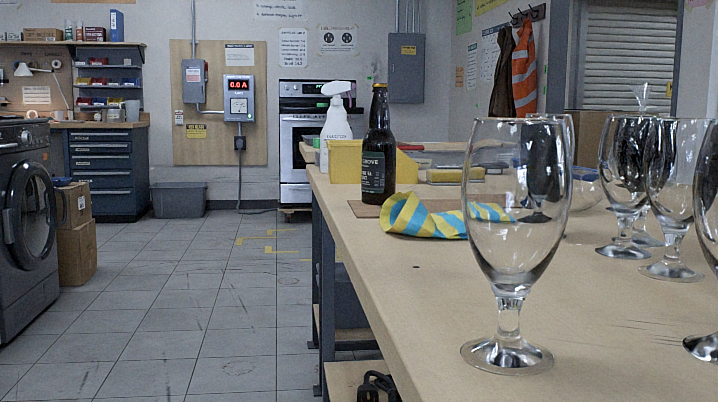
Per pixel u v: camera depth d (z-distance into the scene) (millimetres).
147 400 2136
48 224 3002
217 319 2971
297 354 2561
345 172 1486
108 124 5164
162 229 5123
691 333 506
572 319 541
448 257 765
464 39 5753
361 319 2314
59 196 3385
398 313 554
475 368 437
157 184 5909
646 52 6445
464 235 871
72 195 3430
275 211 6064
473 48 5489
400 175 1498
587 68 6387
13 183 2612
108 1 5698
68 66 5721
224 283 3579
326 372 1933
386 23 6087
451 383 413
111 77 5799
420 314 552
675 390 402
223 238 4800
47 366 2397
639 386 408
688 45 2591
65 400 2121
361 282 681
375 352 2591
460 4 5856
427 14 6128
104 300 3233
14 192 2596
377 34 6092
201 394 2190
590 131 4341
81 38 5587
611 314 554
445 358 455
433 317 544
